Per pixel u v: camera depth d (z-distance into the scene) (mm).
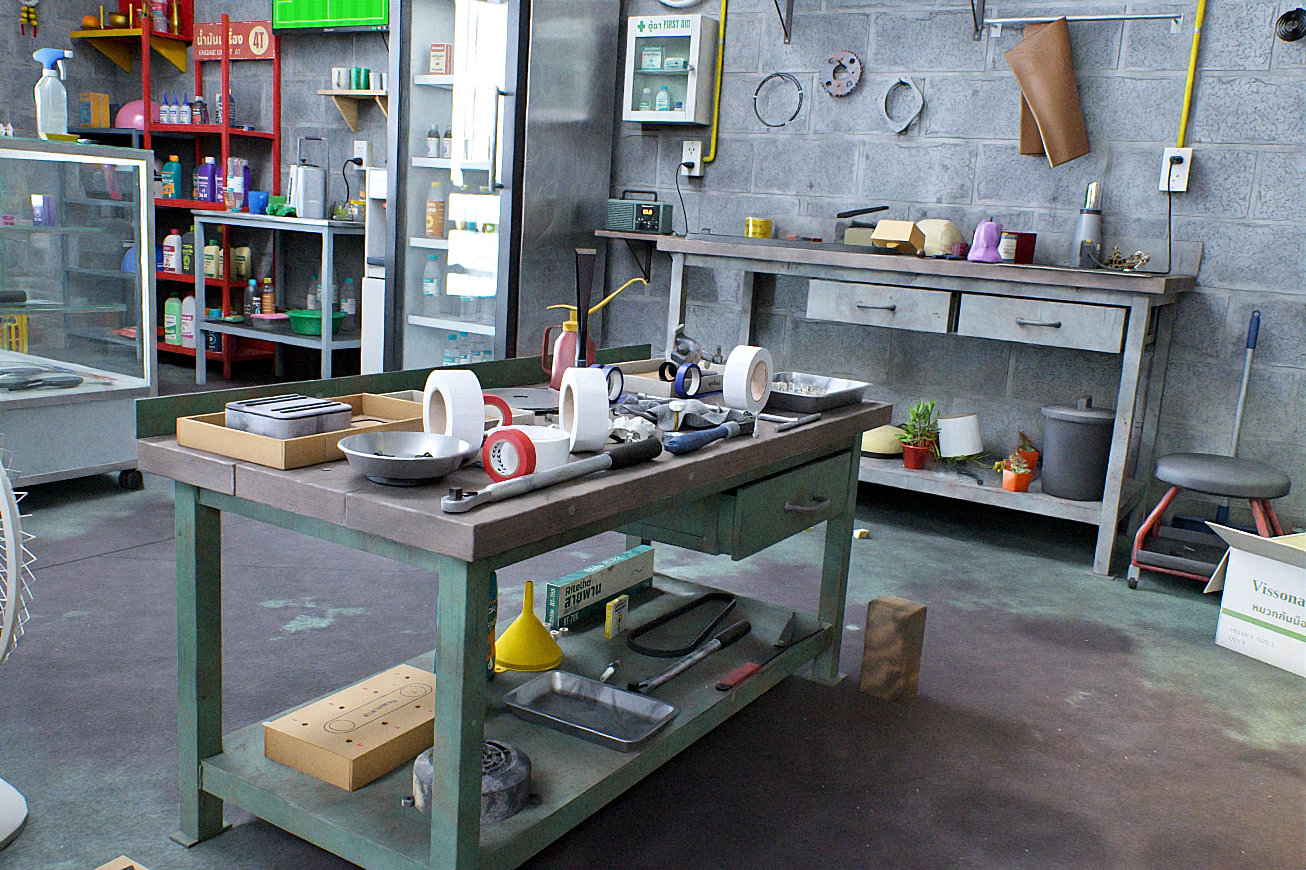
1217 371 3338
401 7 3968
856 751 1924
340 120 5061
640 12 4194
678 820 1664
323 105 5107
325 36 5042
